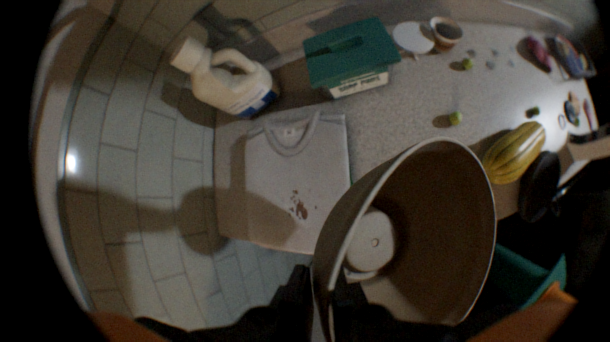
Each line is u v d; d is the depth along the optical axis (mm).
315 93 371
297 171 313
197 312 204
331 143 301
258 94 344
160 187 267
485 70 263
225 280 351
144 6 143
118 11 99
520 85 224
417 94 306
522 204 165
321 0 289
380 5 292
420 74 311
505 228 723
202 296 251
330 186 285
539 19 148
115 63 149
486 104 254
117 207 143
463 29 293
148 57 242
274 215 305
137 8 134
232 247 433
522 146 155
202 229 353
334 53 273
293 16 323
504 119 234
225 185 401
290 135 335
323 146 306
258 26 332
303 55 406
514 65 232
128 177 188
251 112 389
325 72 270
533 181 151
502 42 250
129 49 181
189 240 301
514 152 160
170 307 146
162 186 273
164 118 305
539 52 169
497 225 761
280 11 303
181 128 357
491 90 253
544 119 185
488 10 229
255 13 293
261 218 308
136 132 223
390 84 326
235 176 395
